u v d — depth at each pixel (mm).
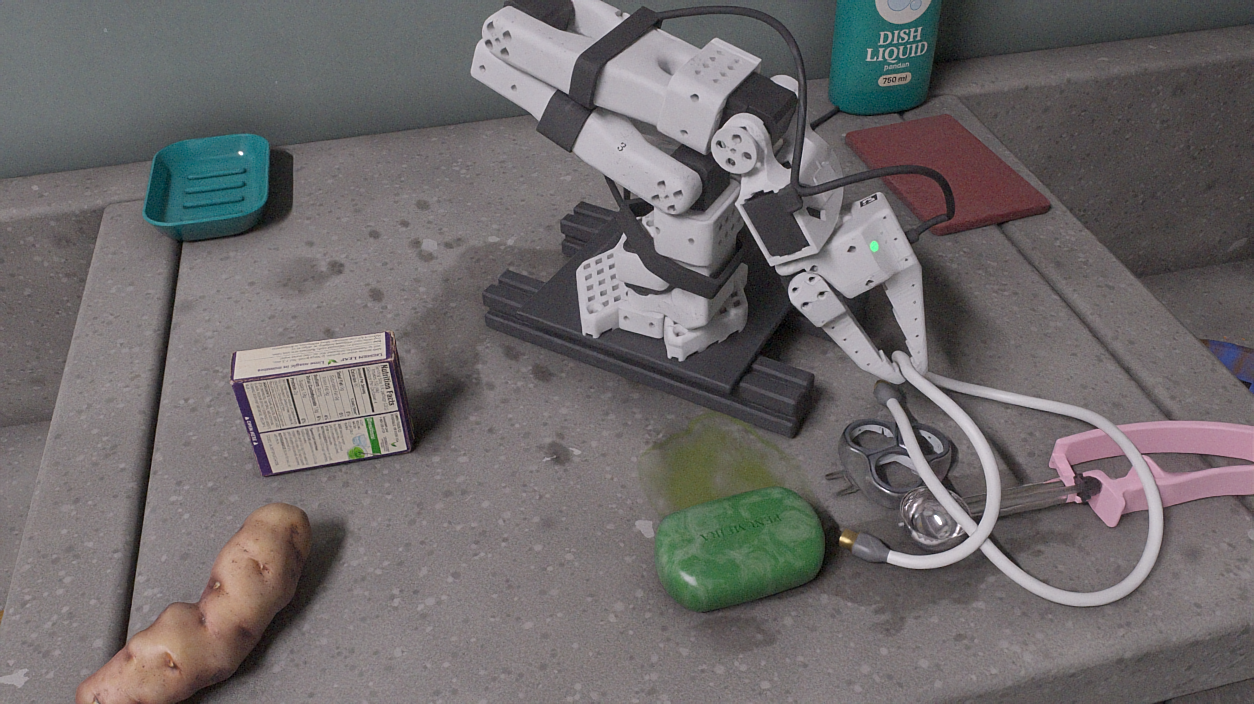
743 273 676
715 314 643
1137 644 532
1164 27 1062
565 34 541
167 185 840
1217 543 576
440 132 922
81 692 477
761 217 529
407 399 625
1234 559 567
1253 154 1112
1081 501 581
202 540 583
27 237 845
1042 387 671
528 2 557
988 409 656
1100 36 1050
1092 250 782
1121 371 682
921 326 570
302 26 858
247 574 518
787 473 617
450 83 918
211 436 643
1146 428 611
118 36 828
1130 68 1008
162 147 892
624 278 629
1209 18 1068
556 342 689
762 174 520
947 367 686
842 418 651
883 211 539
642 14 562
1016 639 531
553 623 540
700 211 571
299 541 545
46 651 530
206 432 646
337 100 903
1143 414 652
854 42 894
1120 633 533
